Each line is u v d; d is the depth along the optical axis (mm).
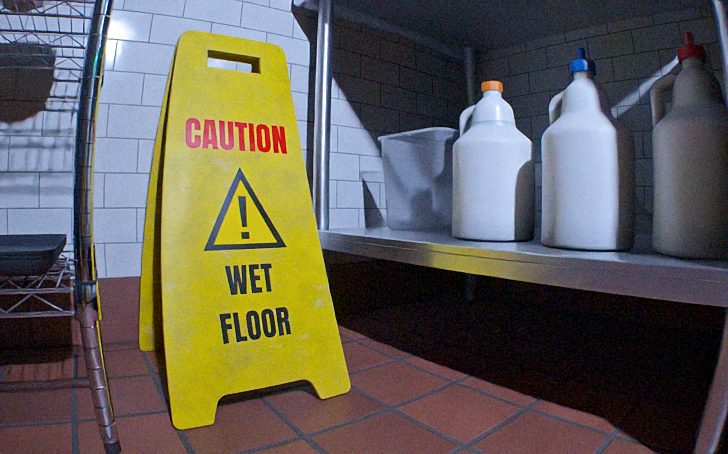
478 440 483
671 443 382
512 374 700
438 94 1352
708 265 346
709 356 627
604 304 1023
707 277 329
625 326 918
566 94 577
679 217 416
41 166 675
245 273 595
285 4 999
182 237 551
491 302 1291
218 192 599
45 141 677
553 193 567
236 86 657
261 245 621
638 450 389
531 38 1173
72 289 379
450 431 513
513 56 1258
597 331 906
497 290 1340
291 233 657
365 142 1174
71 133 711
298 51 1032
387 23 1141
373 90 1185
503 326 1016
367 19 1097
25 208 656
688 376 563
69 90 700
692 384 529
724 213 369
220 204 597
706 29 731
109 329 771
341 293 1142
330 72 976
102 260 765
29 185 660
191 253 554
